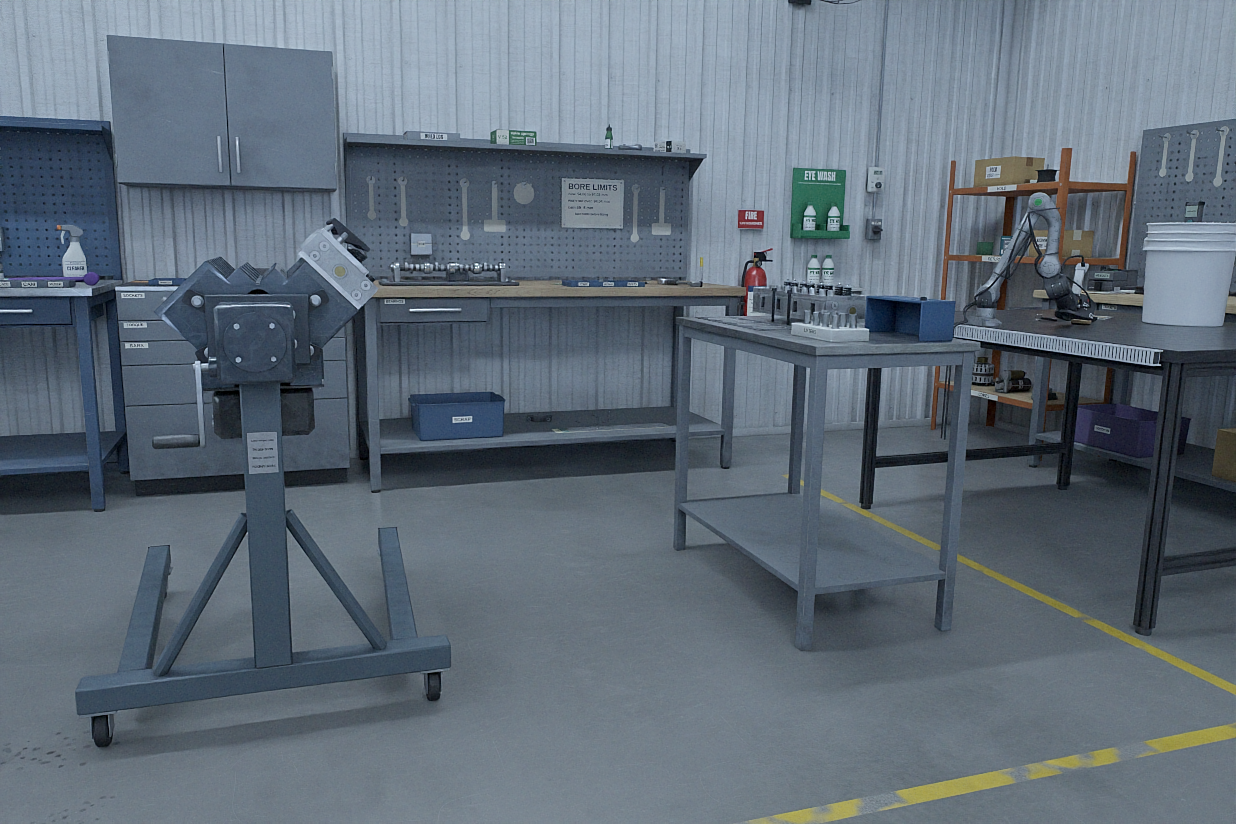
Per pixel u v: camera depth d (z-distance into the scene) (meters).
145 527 3.637
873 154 5.500
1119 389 4.943
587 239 4.987
